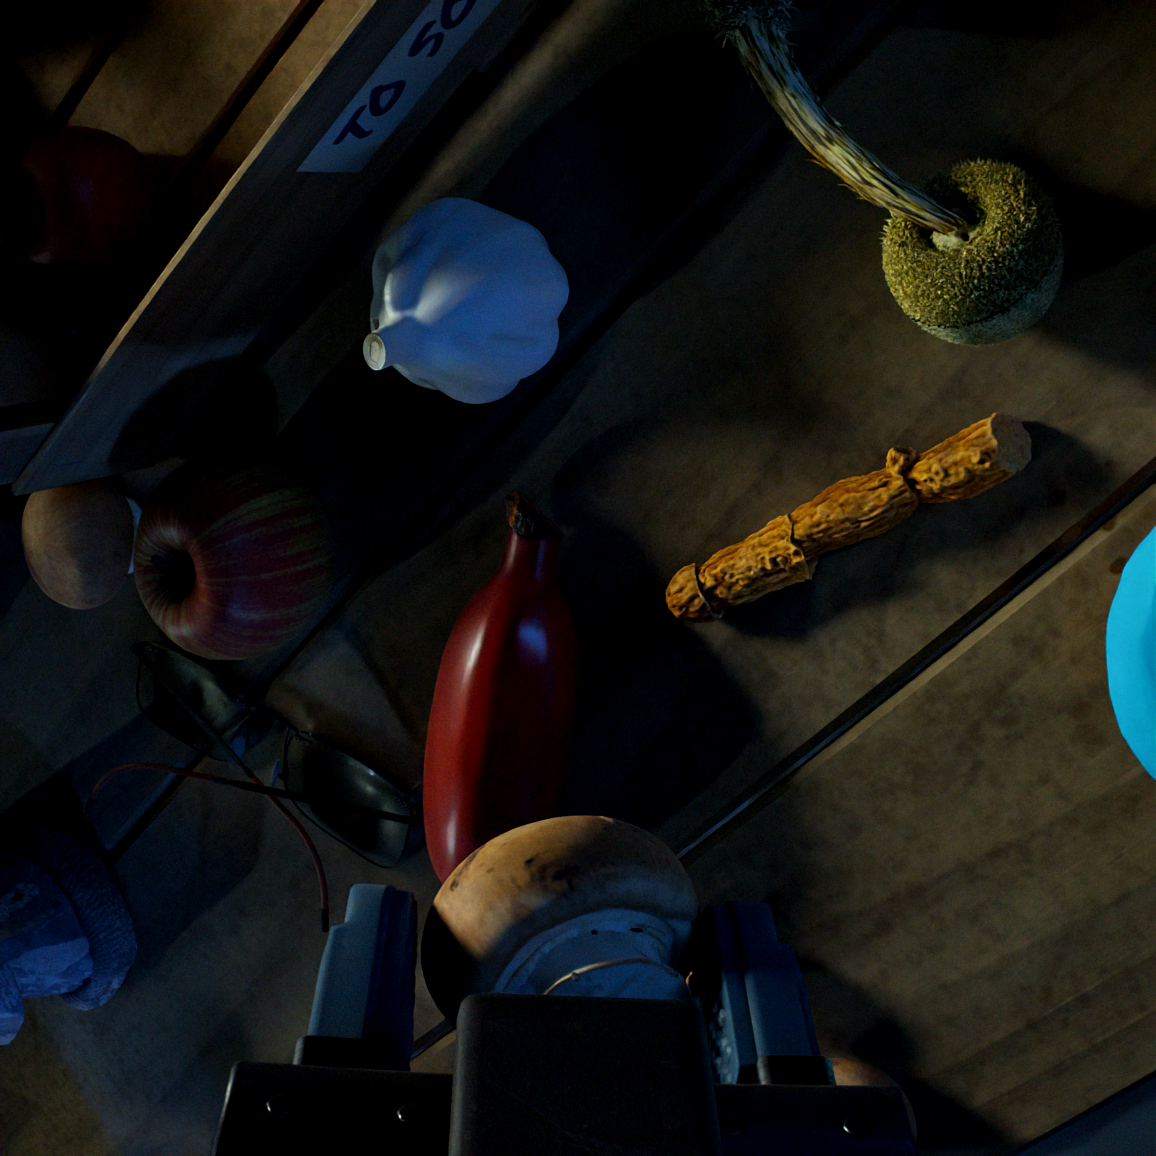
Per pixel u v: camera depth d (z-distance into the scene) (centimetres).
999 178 35.9
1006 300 35.4
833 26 39.7
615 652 46.9
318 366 50.4
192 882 58.3
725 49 41.4
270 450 52.1
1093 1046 41.5
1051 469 39.2
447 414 48.2
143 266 52.4
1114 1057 41.2
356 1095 20.3
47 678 60.2
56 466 48.4
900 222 37.1
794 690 44.1
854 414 41.7
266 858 56.0
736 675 45.0
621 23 42.7
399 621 50.7
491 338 42.2
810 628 43.5
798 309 41.9
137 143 51.6
